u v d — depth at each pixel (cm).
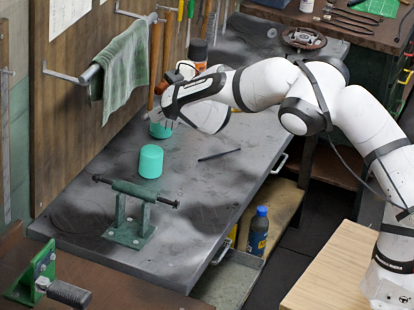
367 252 264.8
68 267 243.9
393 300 245.9
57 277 240.5
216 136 300.5
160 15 297.6
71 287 220.1
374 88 373.3
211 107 256.3
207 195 275.5
